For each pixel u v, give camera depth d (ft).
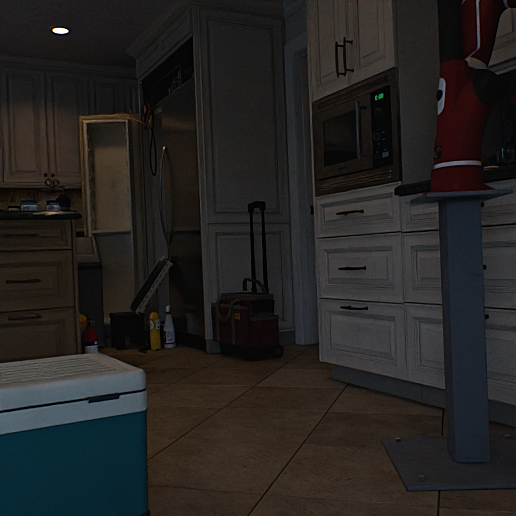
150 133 17.526
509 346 7.092
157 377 11.473
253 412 8.598
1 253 9.894
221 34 14.235
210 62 14.136
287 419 8.158
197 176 14.126
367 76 9.118
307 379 10.719
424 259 8.241
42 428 4.490
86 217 17.455
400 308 8.712
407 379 8.617
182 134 14.827
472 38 5.887
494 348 7.281
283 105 14.975
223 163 14.225
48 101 18.254
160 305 17.540
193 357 13.635
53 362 5.489
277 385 10.326
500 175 6.985
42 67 18.120
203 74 14.031
